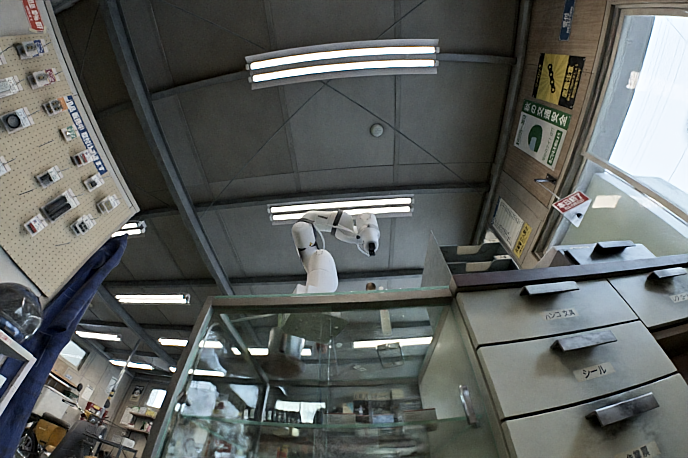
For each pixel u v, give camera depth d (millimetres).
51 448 1779
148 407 5073
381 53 1387
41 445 1780
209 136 2053
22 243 848
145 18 1412
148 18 1415
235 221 2634
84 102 1147
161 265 3096
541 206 1543
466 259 639
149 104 1754
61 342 986
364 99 1858
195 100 1851
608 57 843
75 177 1135
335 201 2108
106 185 1358
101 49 1508
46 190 966
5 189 759
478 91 1754
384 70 1460
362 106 1796
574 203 1092
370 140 2071
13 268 812
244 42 1590
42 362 868
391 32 1538
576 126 1138
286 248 2856
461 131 1974
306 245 953
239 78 1677
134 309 3808
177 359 4702
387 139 2059
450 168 2195
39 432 1851
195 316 3809
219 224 2662
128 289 3467
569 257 540
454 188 2215
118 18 1295
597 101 991
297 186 2358
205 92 1814
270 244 2825
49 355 909
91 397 4321
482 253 625
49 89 907
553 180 1392
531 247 1692
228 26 1511
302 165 2231
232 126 2003
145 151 2118
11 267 803
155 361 5122
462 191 2230
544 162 1458
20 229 838
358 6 1436
